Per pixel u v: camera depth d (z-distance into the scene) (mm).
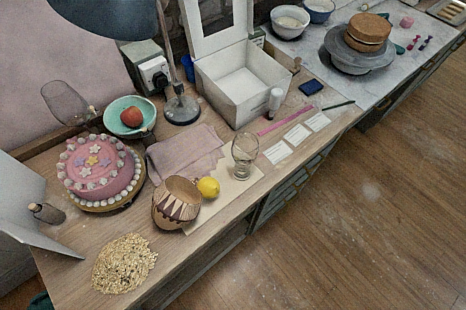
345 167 1793
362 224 1576
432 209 1657
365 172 1780
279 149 767
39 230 604
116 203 596
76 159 573
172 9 877
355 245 1505
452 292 1397
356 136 1948
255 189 693
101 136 594
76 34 591
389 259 1473
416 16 1231
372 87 940
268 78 877
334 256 1465
